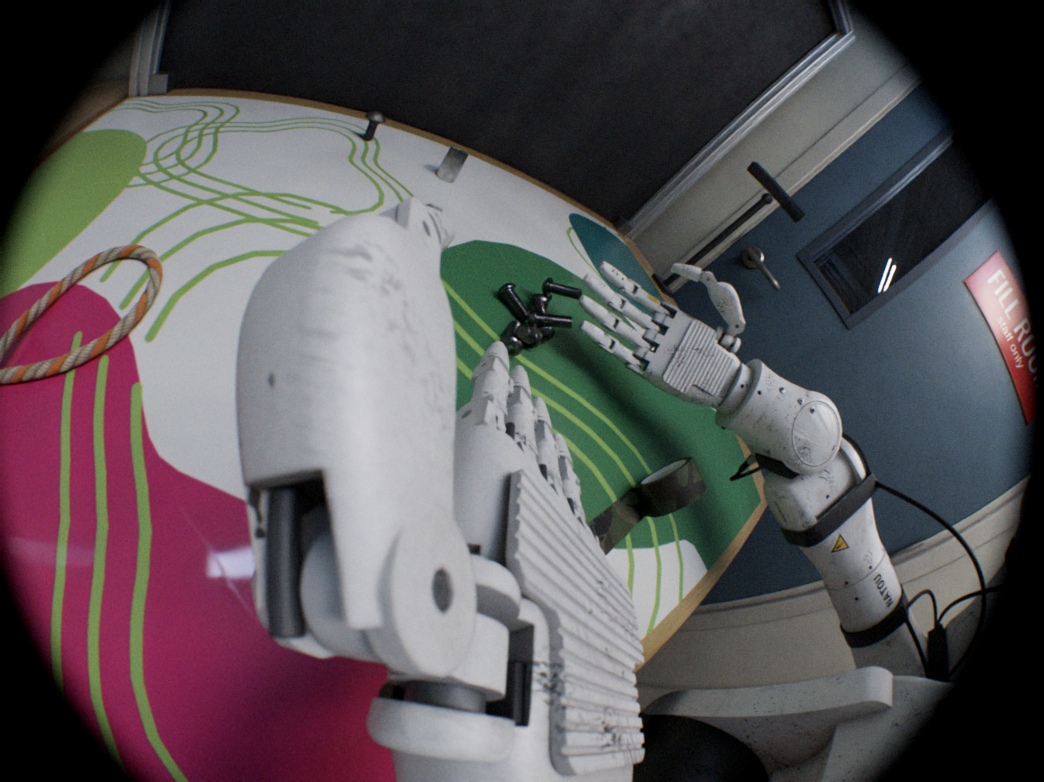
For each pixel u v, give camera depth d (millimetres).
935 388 292
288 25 199
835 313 501
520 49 360
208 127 194
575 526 76
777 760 81
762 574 619
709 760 102
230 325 152
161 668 58
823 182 455
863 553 167
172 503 98
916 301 317
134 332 109
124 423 93
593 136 560
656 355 285
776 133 513
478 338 266
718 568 313
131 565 71
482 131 505
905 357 357
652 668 824
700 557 299
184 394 121
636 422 343
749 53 322
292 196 224
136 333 110
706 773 93
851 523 183
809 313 558
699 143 581
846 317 476
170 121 161
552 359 309
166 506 95
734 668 602
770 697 120
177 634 72
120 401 94
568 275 432
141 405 102
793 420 213
